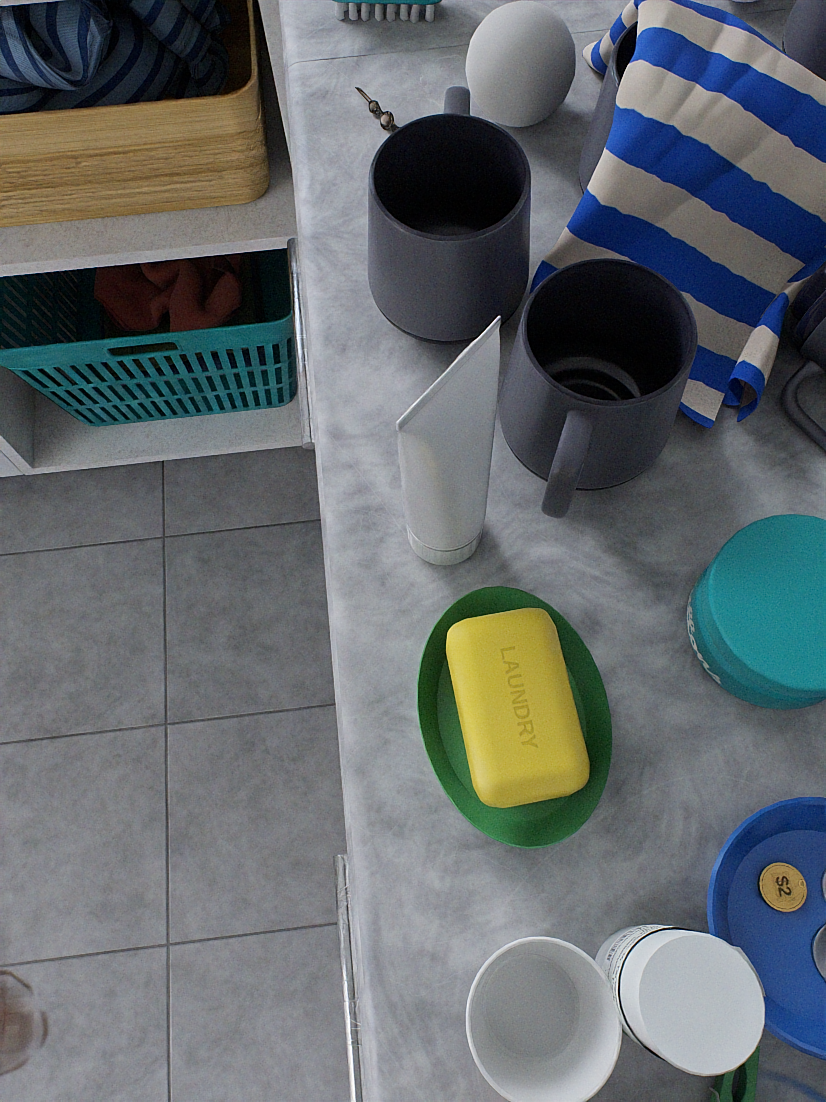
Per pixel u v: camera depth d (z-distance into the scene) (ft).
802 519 1.400
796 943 1.318
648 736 1.439
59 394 4.106
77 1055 3.939
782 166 1.540
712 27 1.516
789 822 1.357
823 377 1.661
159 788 4.326
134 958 4.067
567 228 1.616
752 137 1.498
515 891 1.363
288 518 4.805
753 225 1.607
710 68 1.480
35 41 2.897
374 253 1.542
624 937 1.218
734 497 1.581
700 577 1.473
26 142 2.855
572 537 1.562
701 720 1.446
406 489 1.299
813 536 1.389
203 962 4.054
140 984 4.030
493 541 1.562
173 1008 3.993
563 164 1.849
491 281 1.513
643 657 1.485
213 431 4.486
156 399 4.266
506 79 1.724
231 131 2.901
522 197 1.431
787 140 1.515
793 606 1.351
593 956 1.329
